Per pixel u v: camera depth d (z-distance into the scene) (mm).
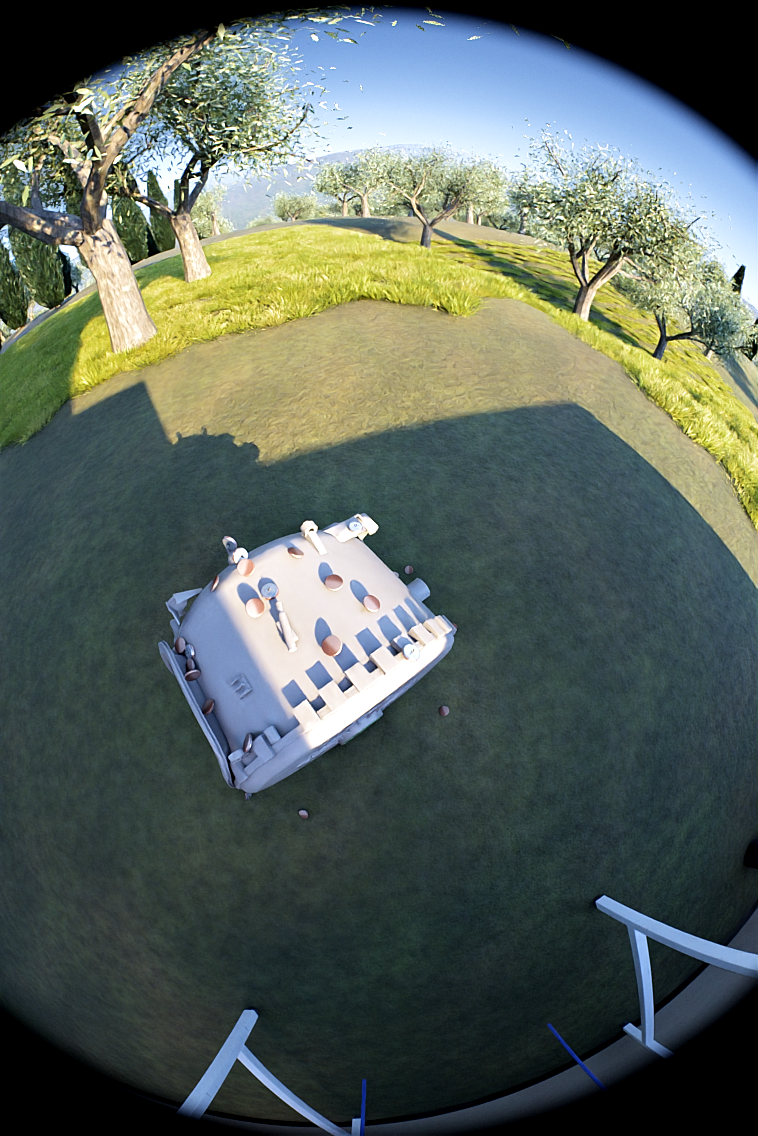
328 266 2666
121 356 1854
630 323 7357
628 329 7121
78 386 1794
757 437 2177
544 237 28046
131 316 1790
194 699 445
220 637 467
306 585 494
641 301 4765
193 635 494
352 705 404
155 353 1866
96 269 1315
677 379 3163
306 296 2237
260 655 441
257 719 415
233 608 476
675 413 1668
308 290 2329
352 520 630
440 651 517
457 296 2188
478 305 2094
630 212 1849
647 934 284
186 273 3032
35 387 2087
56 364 2431
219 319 2171
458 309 2094
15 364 3169
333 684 402
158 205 1938
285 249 3724
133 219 9055
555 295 7370
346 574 531
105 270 1356
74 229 895
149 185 9119
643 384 1810
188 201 2061
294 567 511
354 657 436
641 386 1773
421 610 565
